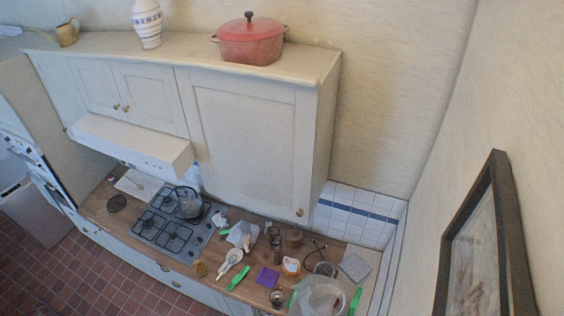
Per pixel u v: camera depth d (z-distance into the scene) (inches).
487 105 23.82
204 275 68.29
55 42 57.70
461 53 36.00
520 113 16.54
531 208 12.92
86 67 49.11
